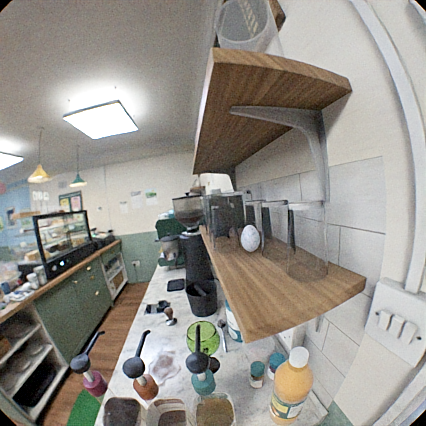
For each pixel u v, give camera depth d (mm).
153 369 404
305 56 200
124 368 146
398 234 125
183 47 841
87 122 1237
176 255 965
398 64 71
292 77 140
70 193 2495
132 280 2808
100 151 2479
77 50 593
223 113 226
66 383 696
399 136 107
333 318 229
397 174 120
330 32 133
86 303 1415
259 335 143
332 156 217
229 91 169
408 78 69
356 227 189
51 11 274
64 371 746
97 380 145
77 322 1175
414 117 78
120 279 2576
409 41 52
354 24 95
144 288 2602
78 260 1498
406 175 109
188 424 161
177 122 2077
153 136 2408
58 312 980
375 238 158
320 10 125
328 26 130
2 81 451
